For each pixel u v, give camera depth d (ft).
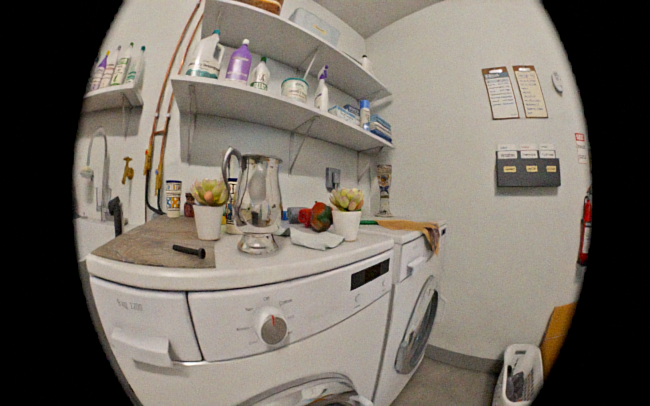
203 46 1.433
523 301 1.369
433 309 2.504
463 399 1.339
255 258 0.819
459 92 2.800
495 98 2.076
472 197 2.696
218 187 0.961
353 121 3.309
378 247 1.277
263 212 0.826
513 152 1.858
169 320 0.373
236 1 1.523
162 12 0.984
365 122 3.456
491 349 1.706
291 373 0.768
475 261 2.530
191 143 2.036
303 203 3.493
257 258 0.824
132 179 1.253
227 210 1.268
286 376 0.744
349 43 4.456
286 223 2.190
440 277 2.914
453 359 2.425
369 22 4.219
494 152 2.262
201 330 0.475
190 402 0.307
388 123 4.030
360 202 1.346
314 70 3.386
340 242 1.216
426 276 2.185
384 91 3.993
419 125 3.696
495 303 1.964
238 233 1.293
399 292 1.580
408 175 3.956
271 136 3.024
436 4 2.761
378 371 1.555
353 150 4.460
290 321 0.779
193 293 0.489
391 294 1.576
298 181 3.417
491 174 2.340
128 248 0.362
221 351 0.520
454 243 2.969
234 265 0.679
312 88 3.606
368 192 4.859
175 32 1.417
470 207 2.726
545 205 1.203
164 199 1.732
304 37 2.445
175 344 0.364
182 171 1.959
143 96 1.242
